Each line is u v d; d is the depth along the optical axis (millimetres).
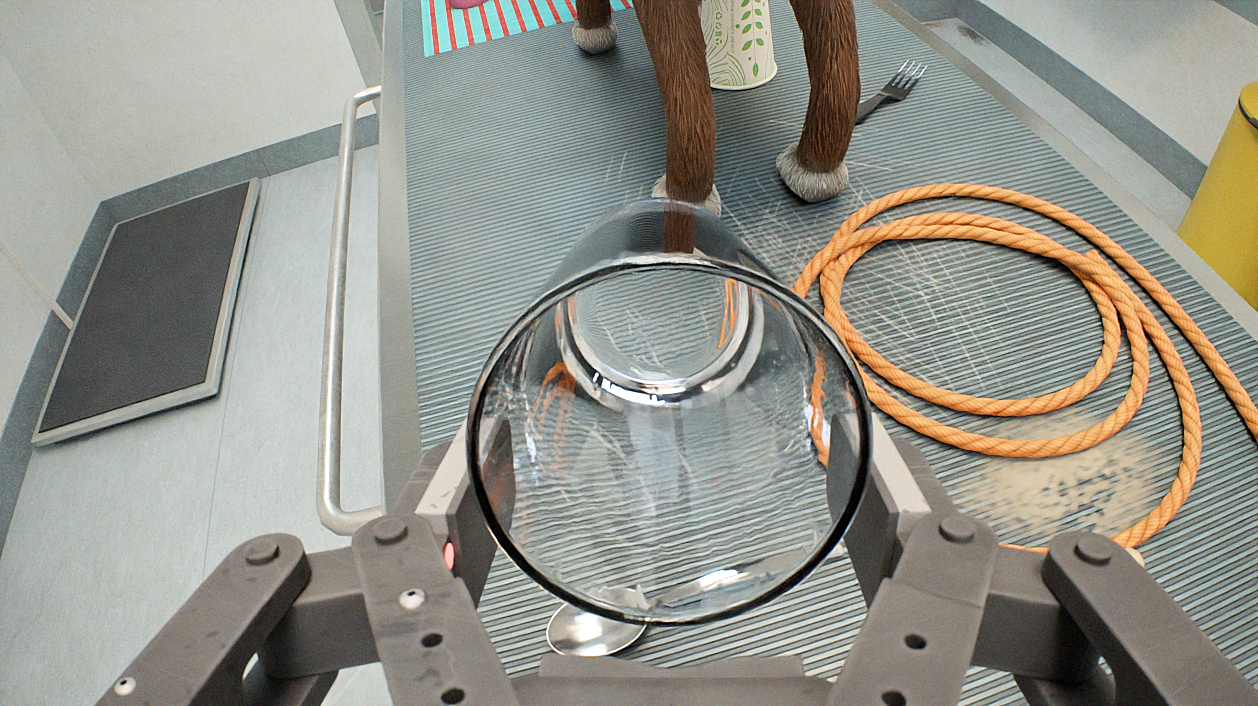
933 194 529
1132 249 477
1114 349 411
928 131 594
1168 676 72
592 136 646
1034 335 438
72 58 1871
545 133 659
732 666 82
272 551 98
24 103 1870
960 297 467
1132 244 481
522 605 366
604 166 612
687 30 417
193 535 1435
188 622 86
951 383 423
